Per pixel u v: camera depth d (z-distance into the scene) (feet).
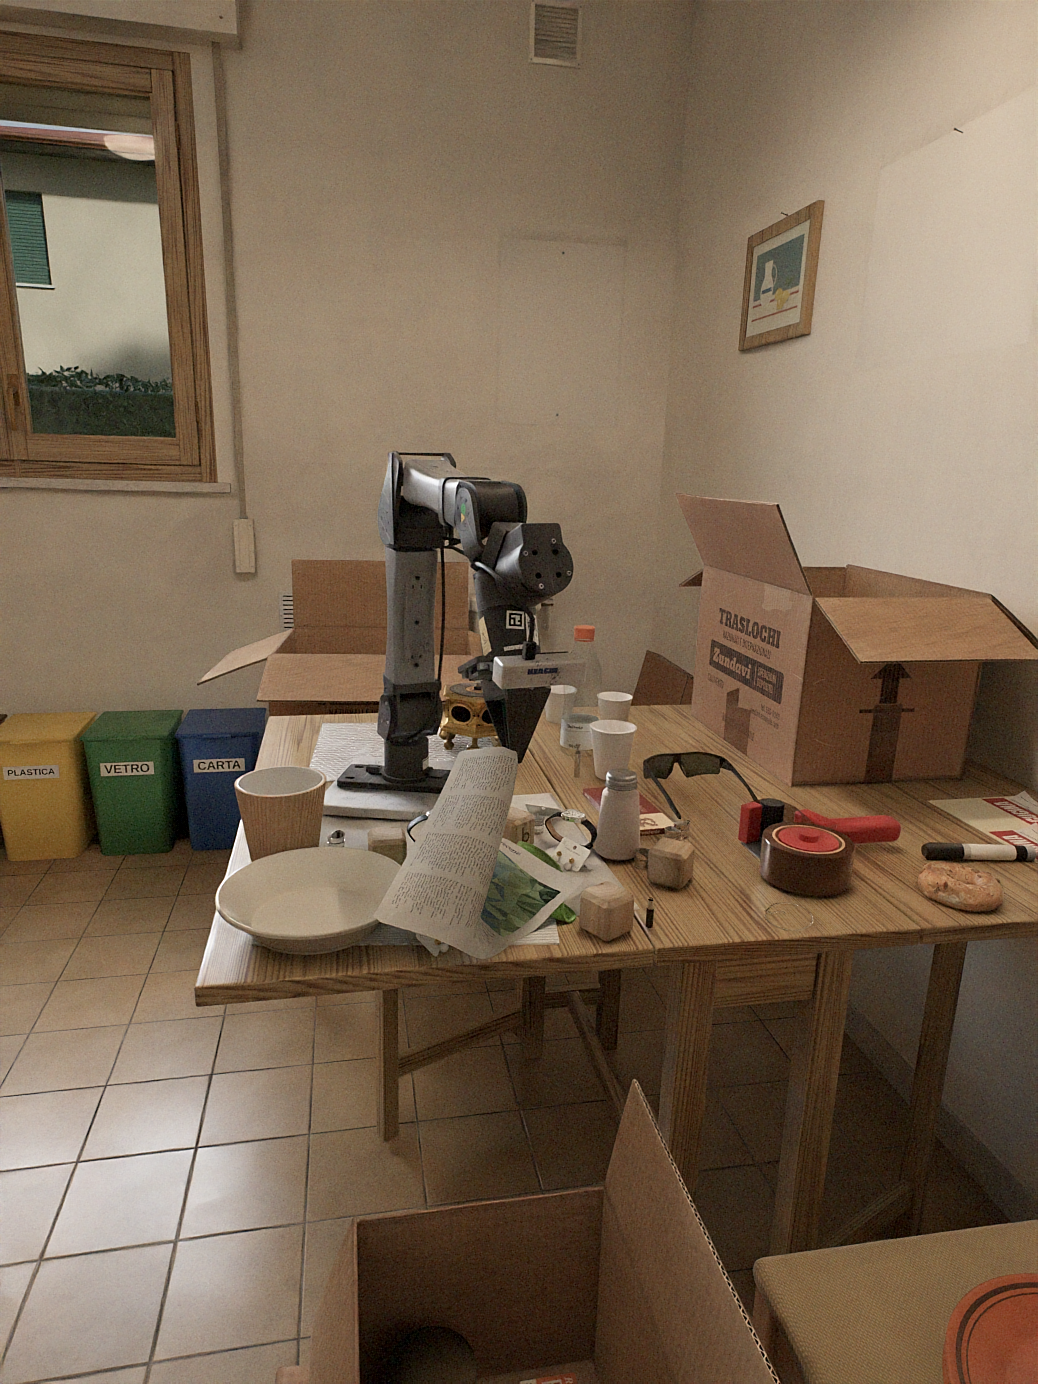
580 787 4.430
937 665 4.499
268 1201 4.987
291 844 3.343
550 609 10.050
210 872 8.819
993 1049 5.136
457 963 2.869
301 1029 6.460
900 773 4.618
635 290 9.607
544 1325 2.652
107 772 8.844
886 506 6.000
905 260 5.760
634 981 7.162
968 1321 2.619
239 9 8.322
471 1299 2.579
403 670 3.955
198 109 8.458
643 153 9.275
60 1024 6.461
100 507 9.175
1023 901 3.394
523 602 2.798
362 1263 2.472
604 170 9.246
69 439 8.947
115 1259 4.622
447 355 9.419
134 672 9.657
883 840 3.756
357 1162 5.271
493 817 2.960
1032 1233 3.065
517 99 8.931
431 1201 5.011
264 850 3.347
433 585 3.910
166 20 7.971
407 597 3.867
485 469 9.795
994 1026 5.122
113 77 8.261
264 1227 4.823
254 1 8.328
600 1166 5.288
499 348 9.499
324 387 9.276
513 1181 5.162
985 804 4.361
